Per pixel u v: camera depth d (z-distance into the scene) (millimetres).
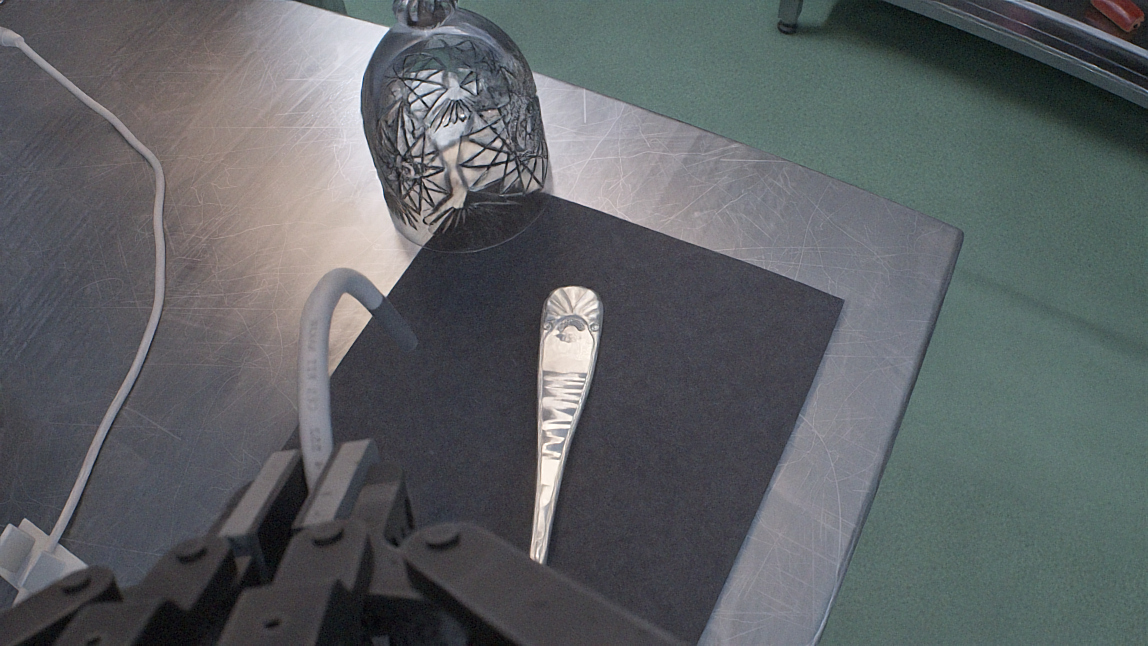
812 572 296
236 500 149
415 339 259
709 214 361
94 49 403
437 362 321
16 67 398
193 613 106
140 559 284
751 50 1685
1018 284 1459
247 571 126
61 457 300
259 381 318
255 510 135
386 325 234
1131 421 1351
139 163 366
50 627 103
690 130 382
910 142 1594
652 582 288
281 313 332
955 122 1626
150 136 374
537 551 283
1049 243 1505
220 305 333
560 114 384
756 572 295
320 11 414
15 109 383
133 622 94
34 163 366
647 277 341
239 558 128
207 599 111
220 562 117
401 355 322
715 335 331
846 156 1568
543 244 347
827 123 1603
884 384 329
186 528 291
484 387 317
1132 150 1630
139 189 359
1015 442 1324
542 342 324
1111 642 1186
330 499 136
